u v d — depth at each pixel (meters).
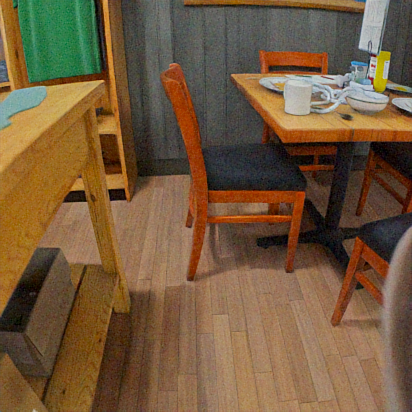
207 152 1.467
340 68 1.987
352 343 1.121
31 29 1.562
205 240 1.707
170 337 1.197
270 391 0.988
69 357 0.872
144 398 0.979
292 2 1.762
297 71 1.926
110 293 1.099
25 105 0.709
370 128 0.886
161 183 2.259
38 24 1.542
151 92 2.062
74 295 1.091
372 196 2.034
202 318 1.274
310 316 1.252
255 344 1.157
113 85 1.683
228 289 1.406
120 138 1.838
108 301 1.067
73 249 1.662
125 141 1.939
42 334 0.785
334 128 0.880
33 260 1.020
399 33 1.848
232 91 2.071
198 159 1.187
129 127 2.066
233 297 1.365
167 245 1.680
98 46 1.647
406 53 1.915
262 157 1.404
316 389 0.977
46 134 0.548
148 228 1.811
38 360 0.766
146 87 2.044
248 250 1.626
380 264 0.913
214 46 1.923
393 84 1.436
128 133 2.032
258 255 1.591
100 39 1.730
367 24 1.174
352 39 1.886
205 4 1.773
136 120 2.154
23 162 0.465
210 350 1.143
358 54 1.935
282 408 0.931
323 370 1.037
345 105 1.103
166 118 2.154
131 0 1.763
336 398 0.940
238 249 1.636
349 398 0.932
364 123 0.925
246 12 1.816
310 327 1.205
